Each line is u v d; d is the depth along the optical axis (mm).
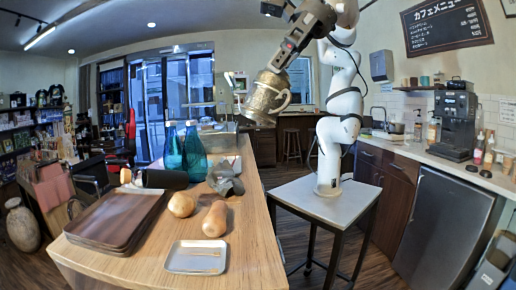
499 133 543
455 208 578
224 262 312
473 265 469
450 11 742
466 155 667
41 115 2091
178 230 424
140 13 2173
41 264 637
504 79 444
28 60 1589
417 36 1206
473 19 553
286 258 1358
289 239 1603
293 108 3884
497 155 493
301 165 3517
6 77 1056
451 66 930
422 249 751
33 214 876
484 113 673
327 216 591
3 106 1004
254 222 469
